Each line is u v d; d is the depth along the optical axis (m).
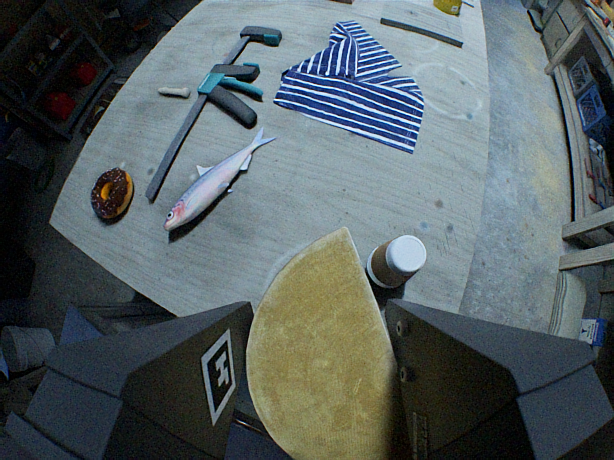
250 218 0.414
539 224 1.156
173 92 0.479
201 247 0.409
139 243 0.419
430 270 0.375
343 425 0.096
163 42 0.555
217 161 0.443
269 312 0.109
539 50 1.503
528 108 1.340
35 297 1.273
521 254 1.131
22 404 0.622
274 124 0.452
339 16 0.524
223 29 0.541
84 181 0.465
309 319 0.106
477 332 0.055
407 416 0.078
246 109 0.435
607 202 0.960
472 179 0.403
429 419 0.060
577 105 1.118
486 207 1.206
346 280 0.107
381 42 0.492
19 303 1.273
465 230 0.384
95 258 0.420
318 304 0.107
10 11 0.585
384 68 0.468
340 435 0.095
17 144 1.212
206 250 0.407
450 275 0.371
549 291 1.063
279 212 0.413
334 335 0.104
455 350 0.053
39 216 1.424
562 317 0.938
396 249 0.281
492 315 1.078
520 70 1.431
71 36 1.134
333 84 0.446
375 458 0.091
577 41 1.009
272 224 0.409
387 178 0.414
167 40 0.556
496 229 1.175
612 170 1.002
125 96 0.514
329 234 0.112
